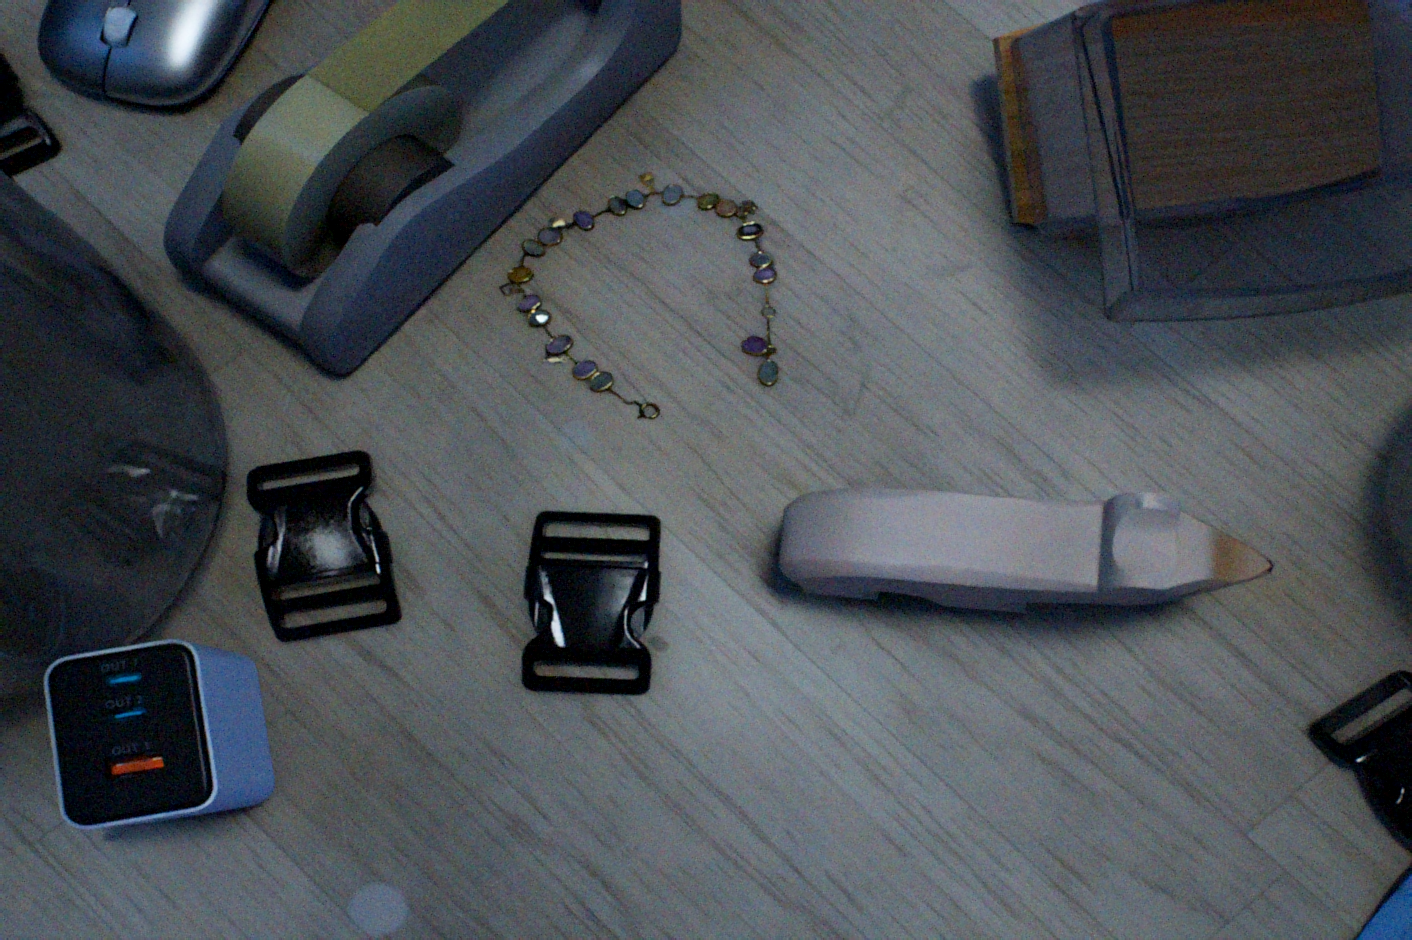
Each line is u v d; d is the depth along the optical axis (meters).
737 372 0.417
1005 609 0.397
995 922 0.383
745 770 0.392
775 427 0.414
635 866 0.386
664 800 0.390
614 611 0.392
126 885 0.384
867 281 0.424
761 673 0.398
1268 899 0.385
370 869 0.385
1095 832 0.388
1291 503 0.409
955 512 0.356
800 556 0.365
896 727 0.395
